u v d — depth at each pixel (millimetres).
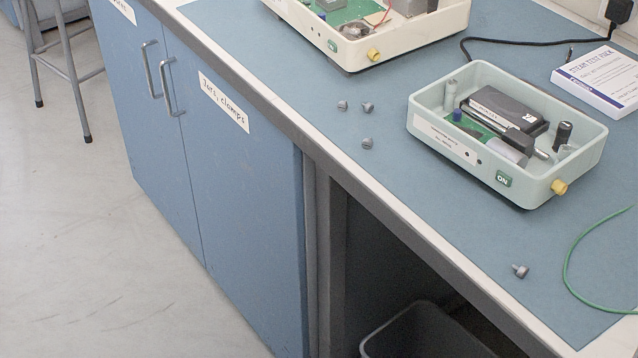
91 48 2878
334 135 1032
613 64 1114
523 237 881
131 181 2296
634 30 1173
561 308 801
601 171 965
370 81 1128
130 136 1969
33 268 2037
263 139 1205
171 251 2074
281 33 1237
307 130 1045
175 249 2079
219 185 1502
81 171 2336
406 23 1105
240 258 1594
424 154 998
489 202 926
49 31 2980
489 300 822
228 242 1619
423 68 1151
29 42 2411
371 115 1064
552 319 791
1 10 3116
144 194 2251
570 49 1134
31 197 2251
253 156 1275
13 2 2719
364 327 1608
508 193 889
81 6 2891
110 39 1729
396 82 1125
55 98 2634
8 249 2092
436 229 893
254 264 1528
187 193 1732
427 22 1128
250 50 1200
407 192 943
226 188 1472
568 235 882
